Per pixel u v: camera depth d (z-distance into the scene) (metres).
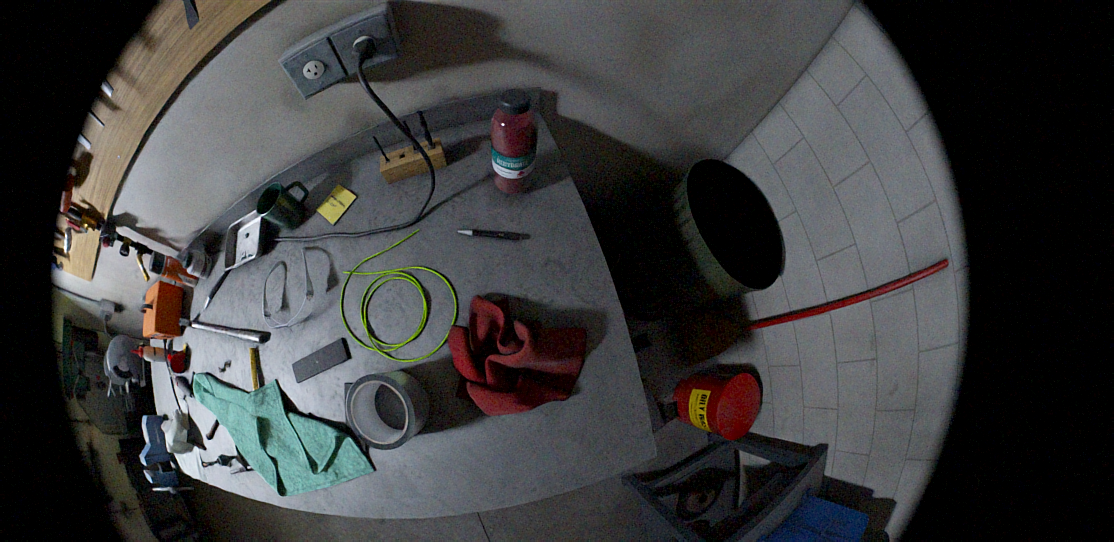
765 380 0.863
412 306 0.427
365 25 0.199
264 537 0.897
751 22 0.198
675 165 0.880
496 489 0.364
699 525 0.847
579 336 0.401
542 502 1.106
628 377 0.403
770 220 0.655
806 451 0.533
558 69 0.422
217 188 0.344
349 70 0.261
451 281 0.436
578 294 0.432
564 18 0.297
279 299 0.429
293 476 0.347
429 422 0.388
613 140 0.693
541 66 0.410
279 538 0.923
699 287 0.741
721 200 0.841
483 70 0.397
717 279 0.646
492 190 0.472
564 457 0.376
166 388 0.355
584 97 0.512
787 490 0.397
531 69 0.414
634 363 0.408
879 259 0.234
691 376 1.173
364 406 0.359
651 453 0.373
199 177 0.278
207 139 0.224
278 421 0.360
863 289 0.319
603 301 0.429
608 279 0.437
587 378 0.404
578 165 0.798
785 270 0.696
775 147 0.561
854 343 0.364
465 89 0.433
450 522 1.073
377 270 0.441
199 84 0.117
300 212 0.450
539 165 0.485
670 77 0.442
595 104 0.538
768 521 0.357
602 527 1.058
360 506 0.347
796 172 0.511
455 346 0.386
